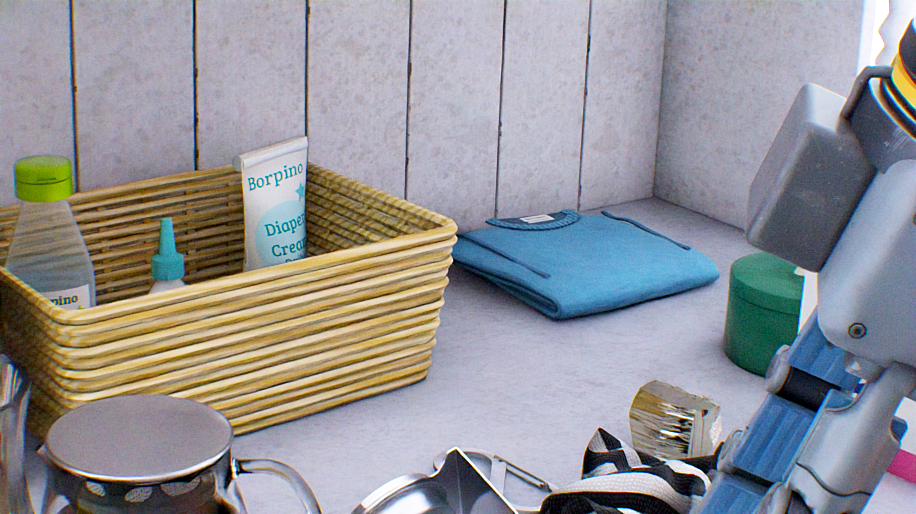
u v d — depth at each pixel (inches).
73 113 40.22
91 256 39.33
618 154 53.23
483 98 48.69
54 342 31.56
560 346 41.32
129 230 39.92
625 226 48.14
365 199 40.30
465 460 28.22
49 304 31.30
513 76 49.20
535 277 43.62
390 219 39.52
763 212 14.02
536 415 37.06
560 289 42.92
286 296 34.46
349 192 40.84
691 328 42.90
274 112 43.97
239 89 43.01
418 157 47.75
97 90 40.23
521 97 49.68
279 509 32.05
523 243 46.15
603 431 32.86
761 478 17.34
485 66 48.36
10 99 38.72
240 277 33.37
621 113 52.74
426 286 37.34
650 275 44.33
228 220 41.98
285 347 34.96
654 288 44.37
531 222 47.98
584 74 51.12
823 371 16.59
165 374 32.99
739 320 39.98
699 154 52.73
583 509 29.07
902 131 13.09
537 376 39.33
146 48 40.78
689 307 44.50
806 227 13.97
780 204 13.93
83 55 39.67
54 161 35.38
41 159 35.52
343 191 41.02
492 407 37.42
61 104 39.69
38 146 39.62
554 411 37.32
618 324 43.02
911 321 13.19
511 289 44.85
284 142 40.00
